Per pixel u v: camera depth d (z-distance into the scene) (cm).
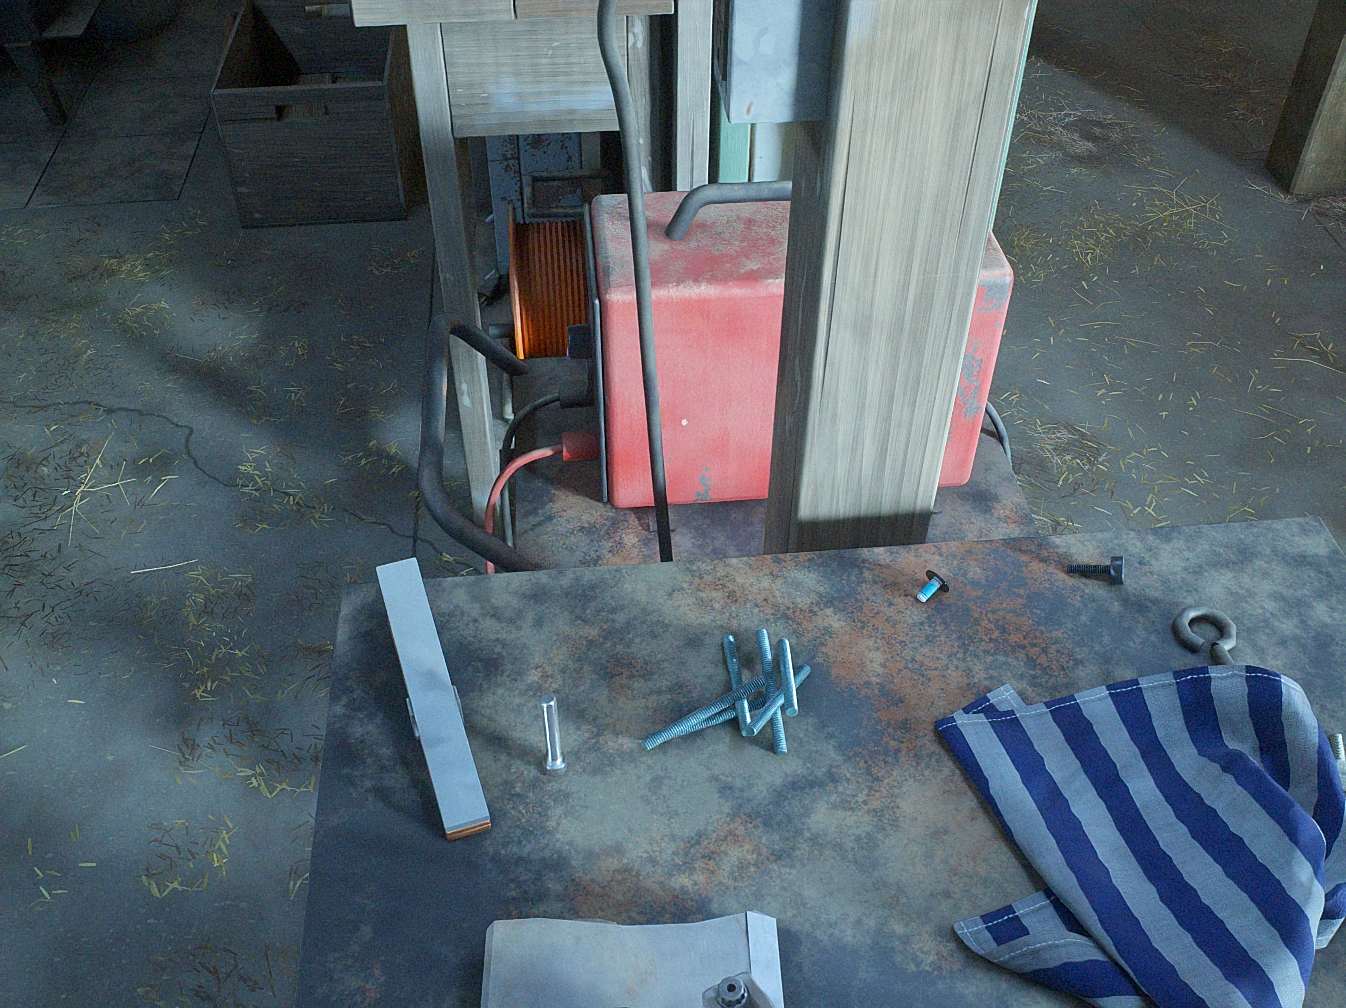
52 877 152.9
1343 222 264.5
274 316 237.7
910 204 64.7
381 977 56.4
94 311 238.9
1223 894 57.2
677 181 149.0
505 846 61.3
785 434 80.9
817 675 69.0
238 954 146.1
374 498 201.9
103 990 142.6
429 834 61.8
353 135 248.2
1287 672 69.2
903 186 63.9
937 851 61.2
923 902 59.2
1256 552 75.9
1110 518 199.3
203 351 229.8
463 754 63.0
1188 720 66.3
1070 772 63.5
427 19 132.6
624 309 106.8
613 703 67.6
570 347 113.5
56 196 268.7
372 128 247.6
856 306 68.8
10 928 148.0
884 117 61.2
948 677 68.9
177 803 160.8
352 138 248.6
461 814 61.1
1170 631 71.3
